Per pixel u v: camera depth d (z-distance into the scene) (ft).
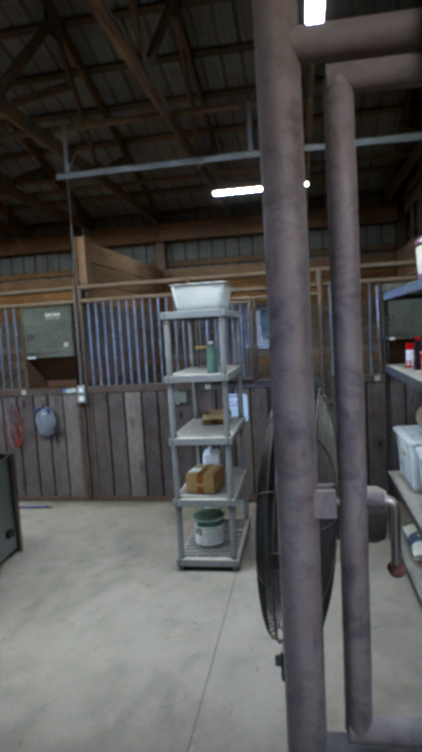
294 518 1.957
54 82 20.470
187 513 17.022
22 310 18.646
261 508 4.343
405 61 1.759
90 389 18.448
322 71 19.962
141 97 21.262
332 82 1.807
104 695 8.540
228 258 29.268
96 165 20.371
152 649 9.738
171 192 27.631
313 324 28.292
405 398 16.762
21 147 24.313
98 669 9.229
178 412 18.020
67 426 18.763
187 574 12.712
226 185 26.770
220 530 13.498
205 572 12.763
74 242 18.198
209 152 21.918
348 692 2.034
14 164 25.460
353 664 2.004
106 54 19.178
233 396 17.415
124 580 12.584
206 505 12.624
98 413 18.506
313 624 1.999
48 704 8.391
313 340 28.378
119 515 17.202
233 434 12.706
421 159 23.924
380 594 11.224
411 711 7.773
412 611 10.483
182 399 17.924
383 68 1.771
